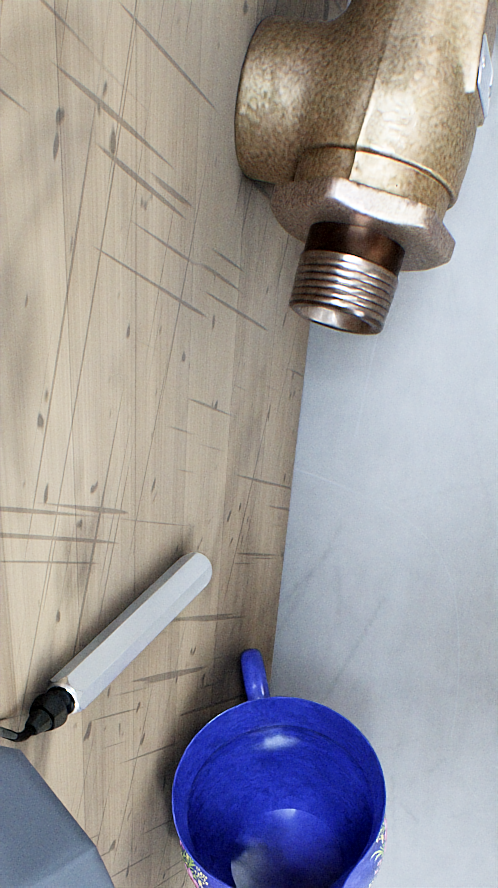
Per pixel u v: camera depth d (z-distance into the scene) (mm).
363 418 554
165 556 463
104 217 343
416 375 532
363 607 615
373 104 377
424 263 413
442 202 396
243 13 386
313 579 617
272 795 639
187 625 511
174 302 401
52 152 311
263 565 584
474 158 475
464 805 666
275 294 484
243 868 637
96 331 358
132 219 359
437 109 379
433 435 545
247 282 454
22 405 333
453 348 519
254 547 562
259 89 395
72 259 334
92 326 355
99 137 329
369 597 610
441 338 518
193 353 428
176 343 412
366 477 571
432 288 508
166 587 451
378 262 397
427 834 691
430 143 381
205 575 472
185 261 400
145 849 555
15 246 307
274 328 495
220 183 406
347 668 643
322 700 663
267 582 599
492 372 518
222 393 465
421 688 630
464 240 493
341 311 400
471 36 380
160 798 552
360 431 558
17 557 356
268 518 568
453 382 527
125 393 388
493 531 560
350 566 603
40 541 366
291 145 398
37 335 329
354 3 388
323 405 558
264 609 610
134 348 384
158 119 356
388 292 404
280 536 595
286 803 642
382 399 545
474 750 640
